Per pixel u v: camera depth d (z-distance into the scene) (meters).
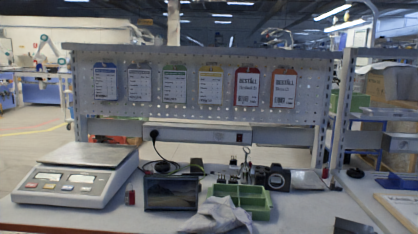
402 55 1.018
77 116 1.231
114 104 1.186
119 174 0.905
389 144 1.147
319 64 1.108
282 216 0.807
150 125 1.190
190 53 1.061
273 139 1.234
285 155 3.868
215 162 3.521
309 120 1.151
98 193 0.805
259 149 4.093
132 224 0.740
